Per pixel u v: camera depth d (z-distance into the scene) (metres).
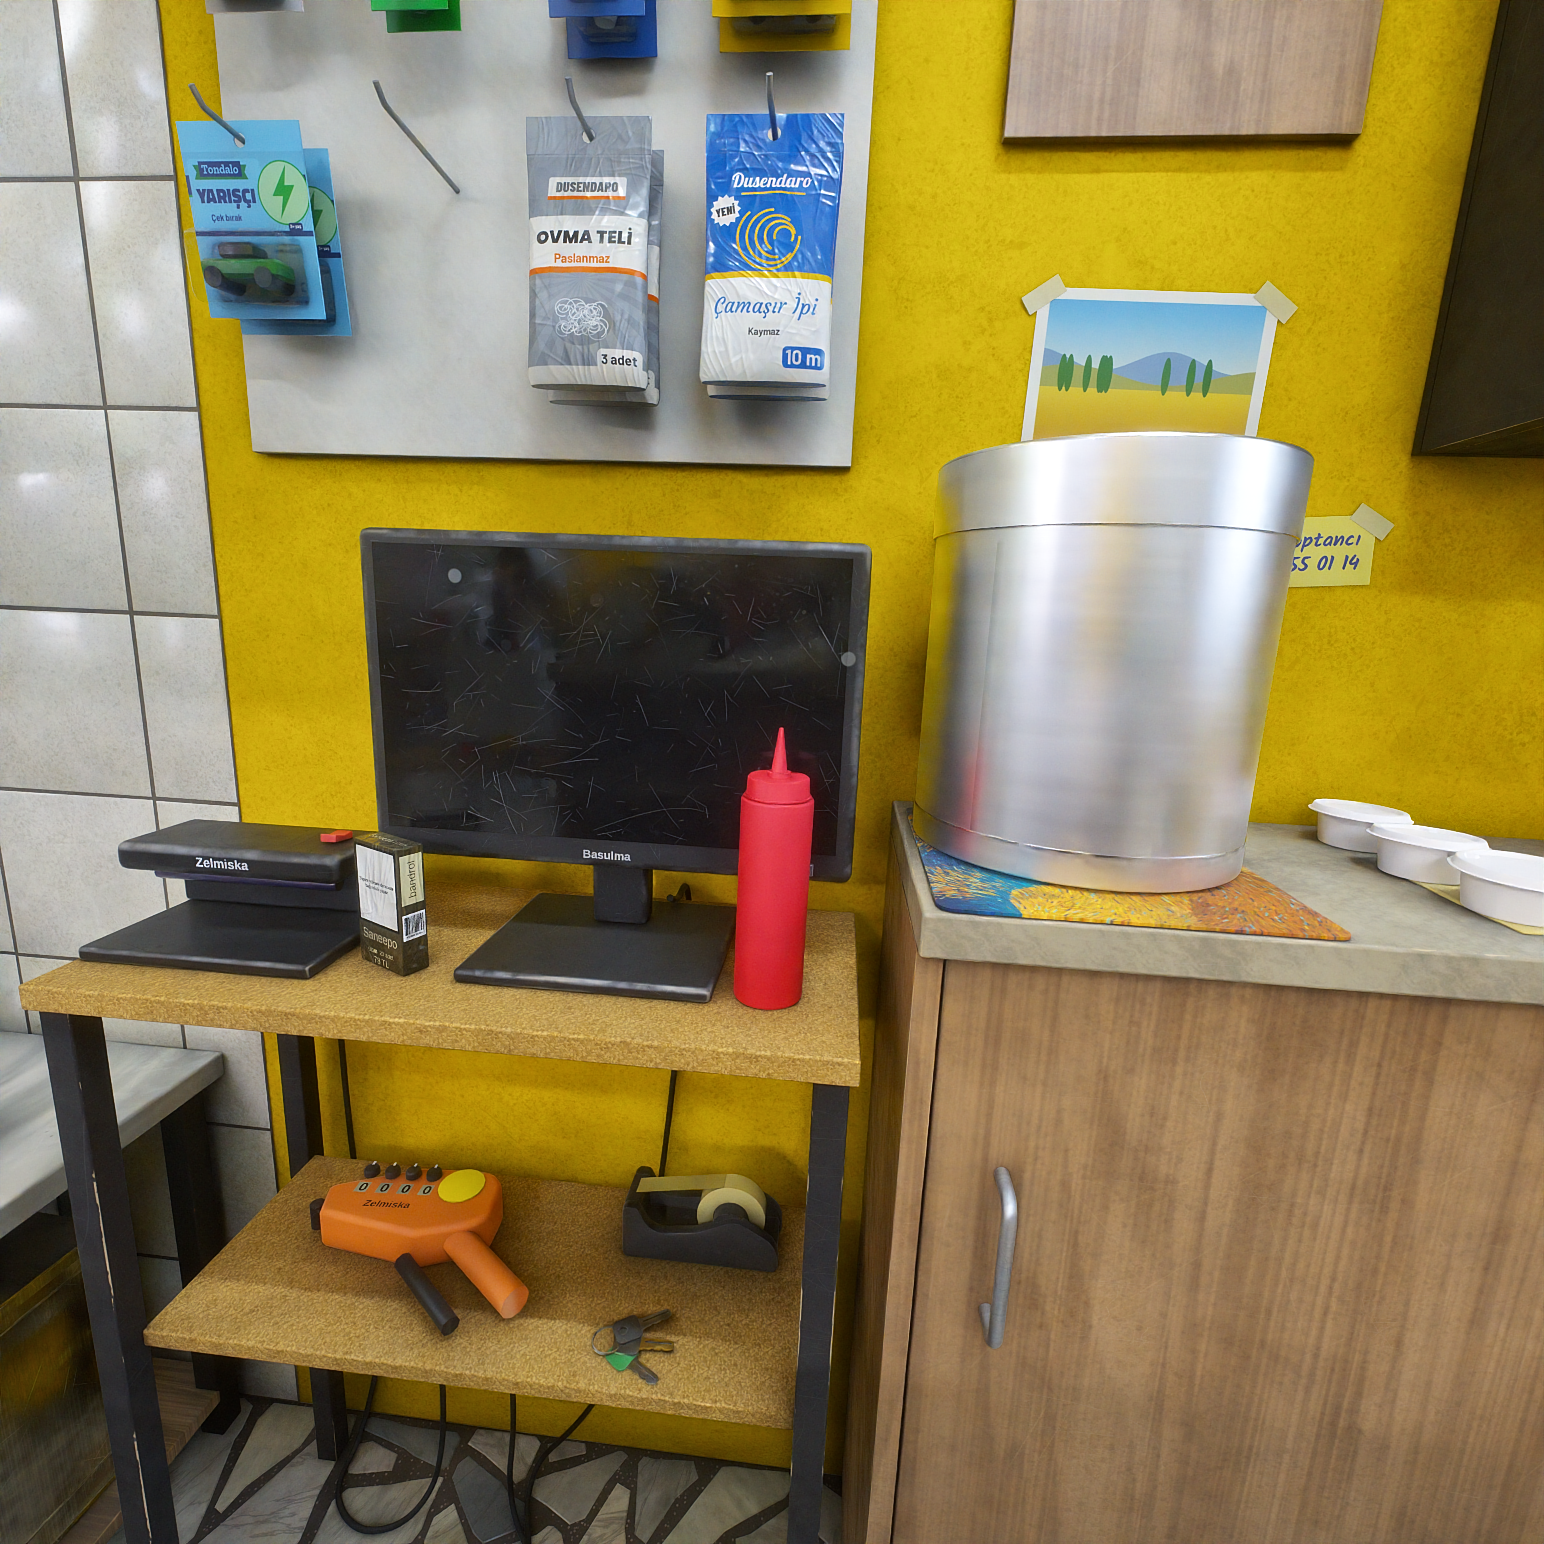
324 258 0.668
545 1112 0.867
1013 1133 0.510
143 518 0.773
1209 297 0.648
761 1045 0.514
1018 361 0.672
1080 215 0.646
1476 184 0.602
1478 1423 0.520
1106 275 0.653
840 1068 0.503
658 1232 0.721
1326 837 0.658
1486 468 0.654
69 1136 0.581
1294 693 0.704
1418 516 0.666
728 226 0.586
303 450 0.734
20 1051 0.872
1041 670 0.494
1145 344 0.659
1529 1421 0.516
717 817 0.607
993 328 0.669
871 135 0.649
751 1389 0.610
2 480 0.779
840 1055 0.506
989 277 0.661
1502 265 0.573
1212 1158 0.500
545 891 0.774
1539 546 0.662
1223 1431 0.540
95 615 0.798
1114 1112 0.500
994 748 0.522
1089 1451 0.554
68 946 0.881
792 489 0.711
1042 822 0.508
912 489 0.701
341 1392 0.921
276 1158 0.915
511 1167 0.886
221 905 0.677
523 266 0.684
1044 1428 0.553
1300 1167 0.496
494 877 0.816
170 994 0.548
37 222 0.725
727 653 0.580
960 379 0.679
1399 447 0.657
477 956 0.600
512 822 0.624
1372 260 0.632
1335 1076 0.481
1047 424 0.678
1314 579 0.683
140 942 0.600
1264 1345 0.523
